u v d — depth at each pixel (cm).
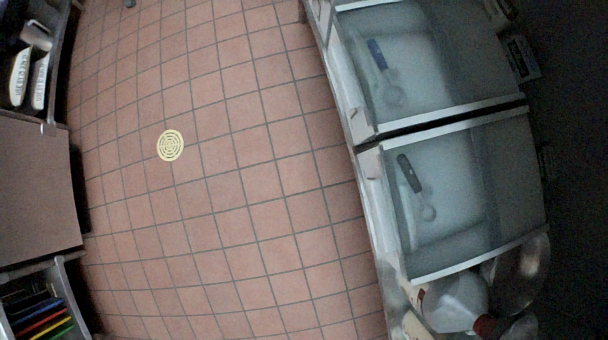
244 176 83.9
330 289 81.2
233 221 82.8
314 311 80.6
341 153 84.6
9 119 41.4
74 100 86.1
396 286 55.2
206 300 80.6
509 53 42.5
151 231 82.3
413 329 45.8
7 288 52.2
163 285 80.7
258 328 79.9
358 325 80.1
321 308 80.7
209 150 84.5
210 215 82.9
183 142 84.7
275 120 85.3
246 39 87.6
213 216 82.9
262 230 82.7
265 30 87.9
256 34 87.7
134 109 85.6
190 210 83.0
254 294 81.0
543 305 51.2
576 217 40.7
